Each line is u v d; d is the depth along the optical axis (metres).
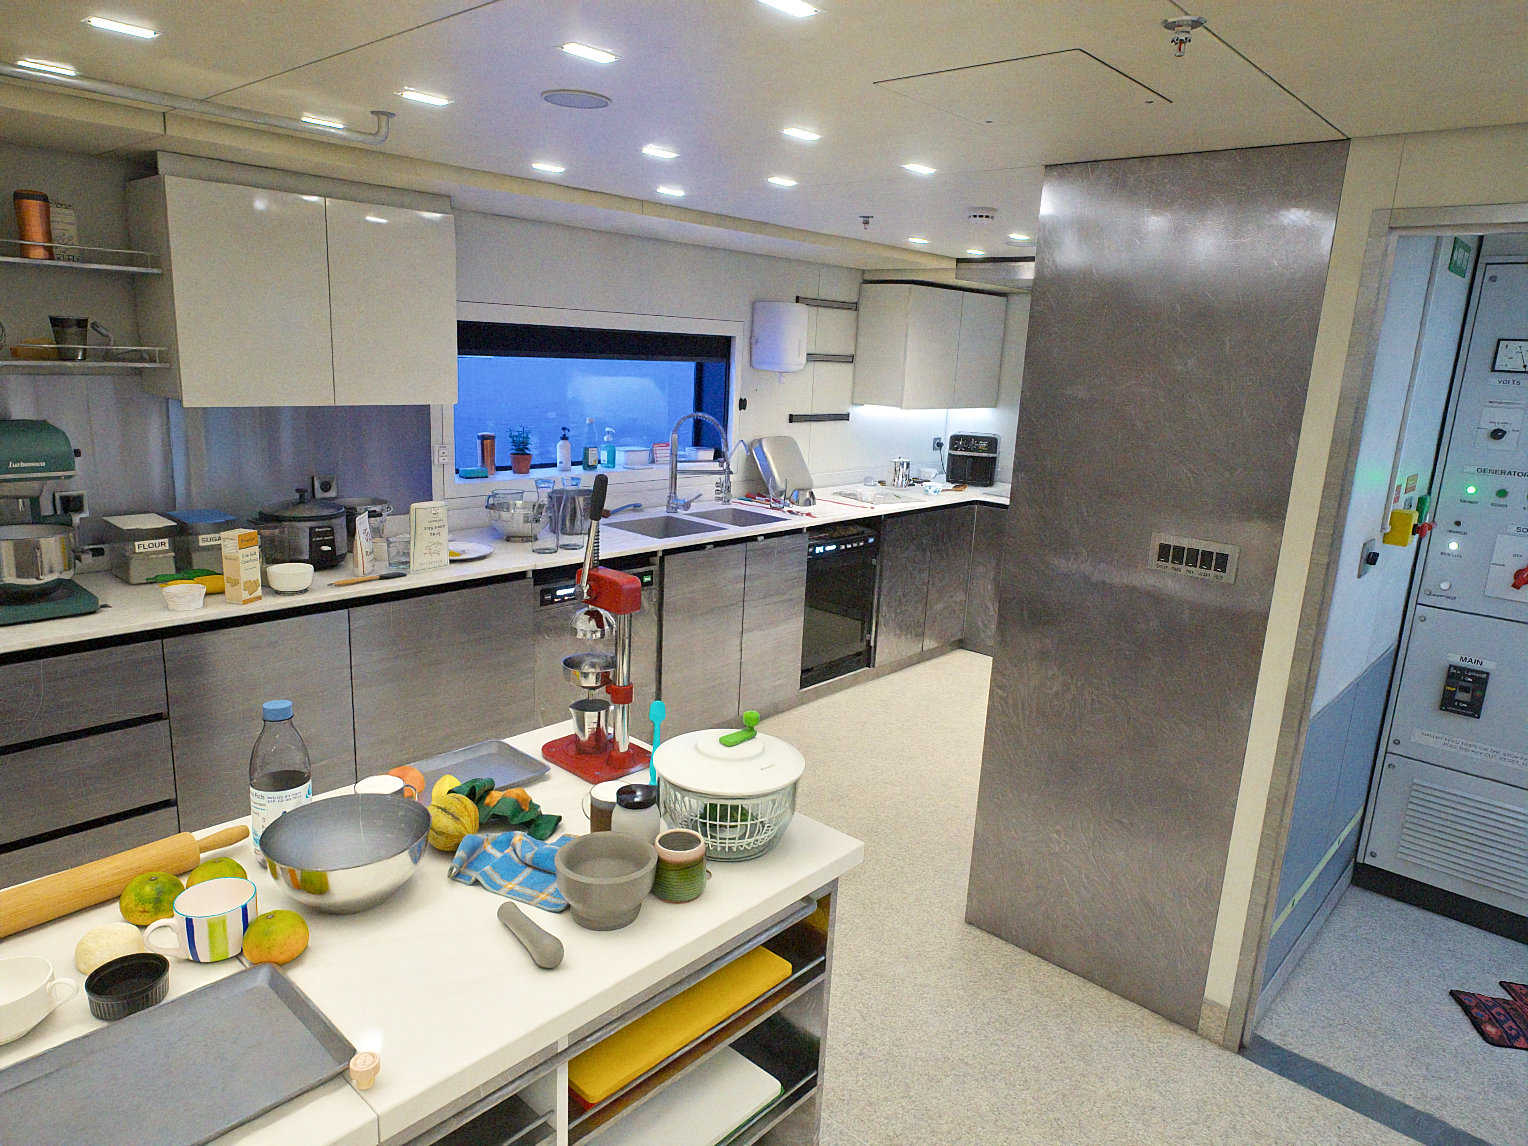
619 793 1.553
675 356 4.661
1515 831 2.998
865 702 4.861
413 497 3.756
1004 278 4.945
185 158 2.730
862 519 5.049
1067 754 2.715
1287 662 2.303
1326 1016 2.667
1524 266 2.808
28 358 2.706
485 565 3.342
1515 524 2.901
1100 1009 2.649
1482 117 1.859
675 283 4.522
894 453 6.074
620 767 1.949
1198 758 2.474
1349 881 3.363
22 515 2.644
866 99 1.956
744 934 1.575
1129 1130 2.236
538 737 2.119
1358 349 2.119
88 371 2.917
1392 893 3.283
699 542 3.981
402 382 3.286
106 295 2.914
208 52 1.852
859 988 2.686
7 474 2.383
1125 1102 2.320
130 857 1.467
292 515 3.075
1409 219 2.028
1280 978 2.736
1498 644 2.968
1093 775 2.672
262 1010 1.239
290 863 1.500
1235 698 2.393
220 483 3.240
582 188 3.335
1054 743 2.738
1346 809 3.029
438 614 3.176
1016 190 2.938
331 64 1.894
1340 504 2.203
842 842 1.734
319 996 1.271
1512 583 2.923
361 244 3.100
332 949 1.368
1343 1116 2.311
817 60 1.706
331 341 3.095
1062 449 2.606
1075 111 1.959
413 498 3.757
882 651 5.161
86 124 2.360
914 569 5.242
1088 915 2.738
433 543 3.191
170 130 2.445
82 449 2.939
